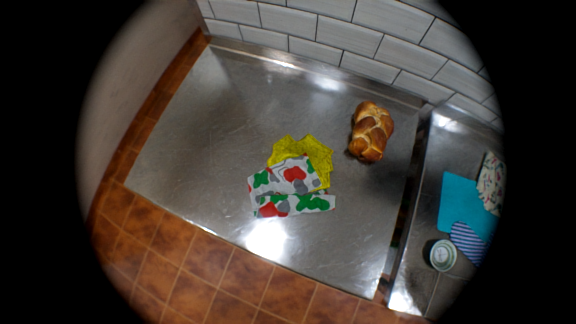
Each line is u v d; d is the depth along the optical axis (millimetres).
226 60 773
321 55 664
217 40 758
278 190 615
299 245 570
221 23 682
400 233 1168
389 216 584
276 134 672
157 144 678
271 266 1347
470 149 614
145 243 1407
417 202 573
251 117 694
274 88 725
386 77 637
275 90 723
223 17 650
